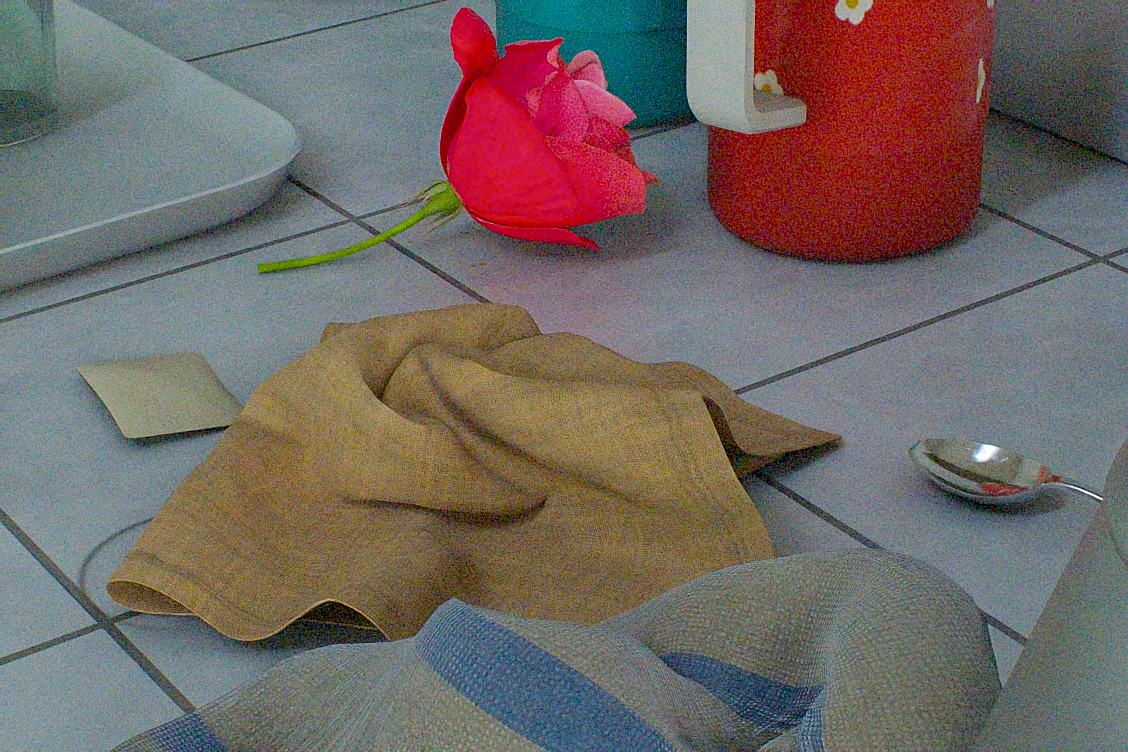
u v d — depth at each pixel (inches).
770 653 21.92
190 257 34.72
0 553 27.49
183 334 32.47
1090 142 37.59
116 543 27.64
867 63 32.40
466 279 33.87
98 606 26.45
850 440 29.48
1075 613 17.46
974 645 20.16
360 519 27.68
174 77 39.78
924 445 28.61
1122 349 31.53
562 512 27.85
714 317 32.62
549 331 32.34
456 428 28.16
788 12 32.36
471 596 26.14
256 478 27.79
